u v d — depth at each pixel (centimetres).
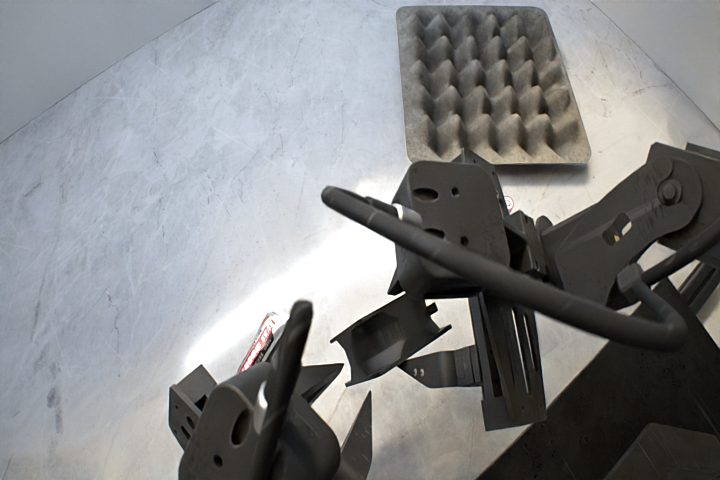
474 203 16.8
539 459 39.0
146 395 47.4
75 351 50.1
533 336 23.7
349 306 50.6
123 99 67.8
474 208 16.7
